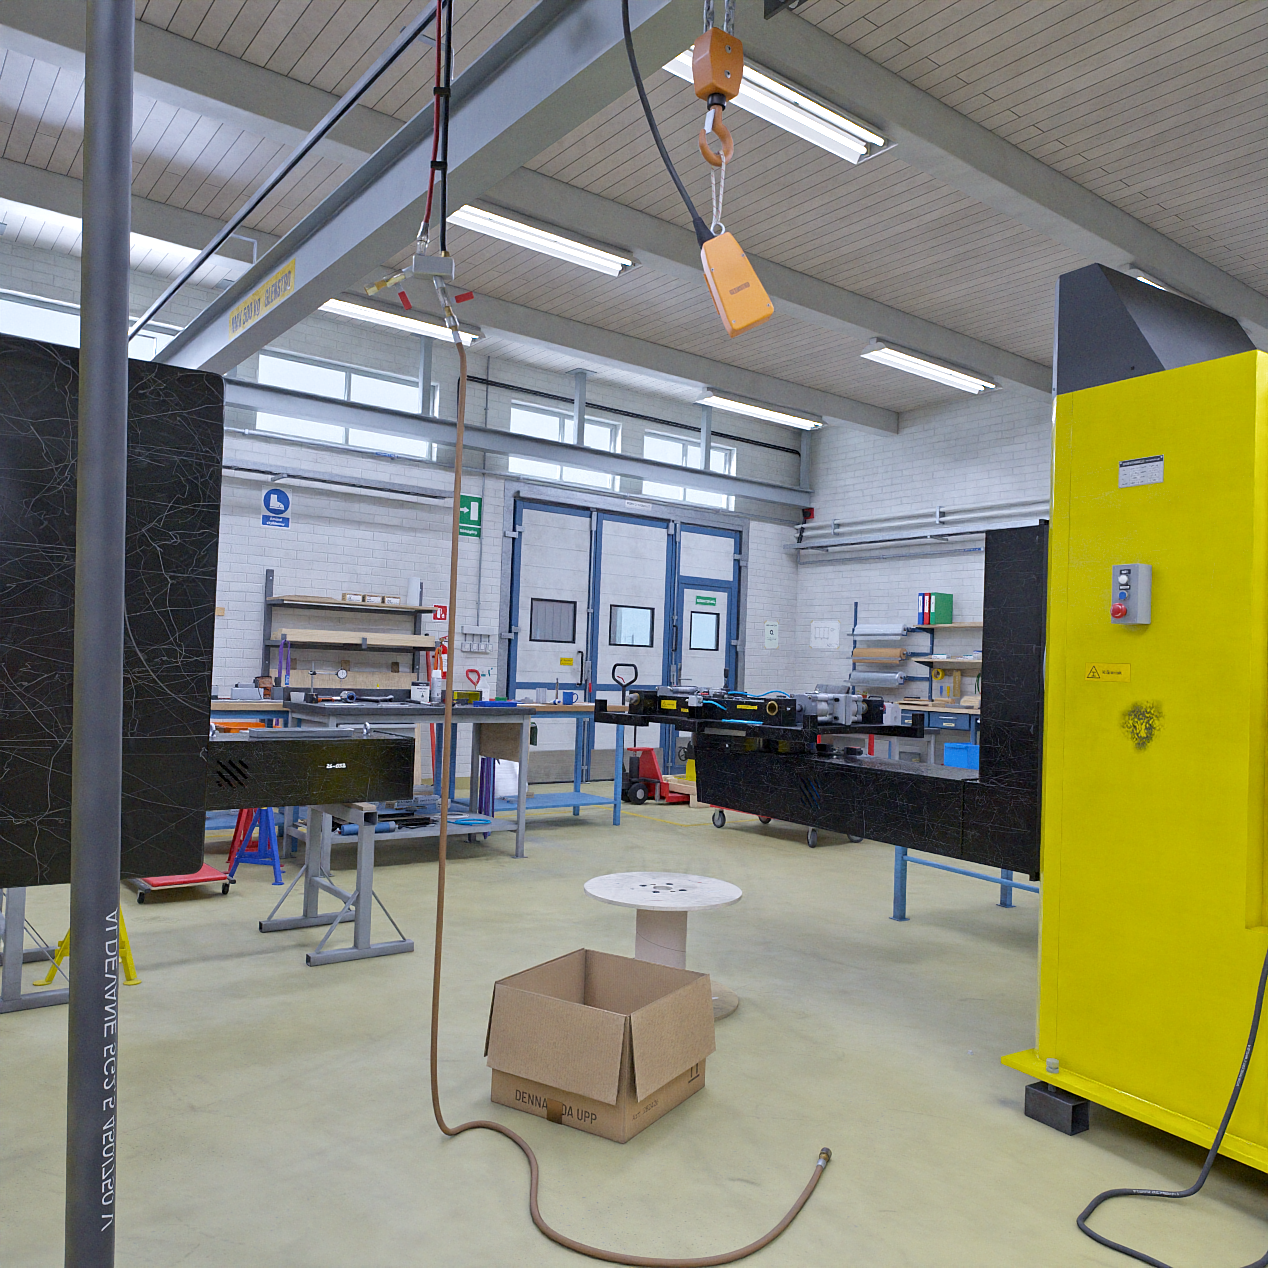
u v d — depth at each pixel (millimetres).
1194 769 2491
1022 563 3143
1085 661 2749
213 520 1124
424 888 5225
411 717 5710
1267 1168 2243
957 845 3288
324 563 8556
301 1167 2334
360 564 8748
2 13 4284
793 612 11983
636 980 2993
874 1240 2118
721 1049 3155
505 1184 2291
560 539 10001
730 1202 2249
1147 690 2600
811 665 11791
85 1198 313
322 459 8544
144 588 1085
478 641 9444
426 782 9125
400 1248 2027
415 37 2934
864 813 3637
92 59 321
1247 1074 2357
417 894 5086
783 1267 2010
